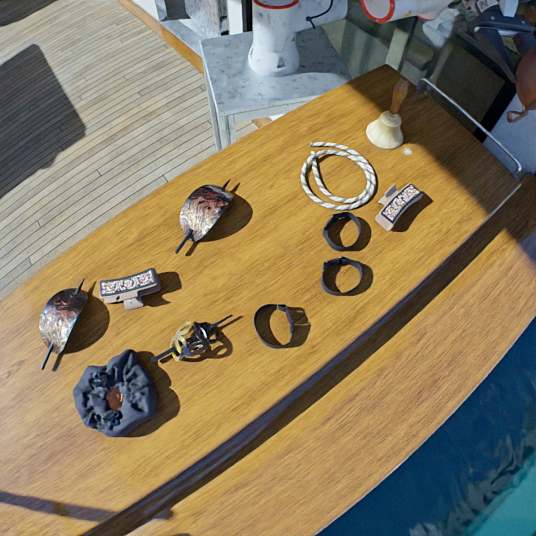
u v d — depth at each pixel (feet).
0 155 6.031
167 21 7.425
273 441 1.975
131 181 5.718
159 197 2.318
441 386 2.079
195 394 1.882
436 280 2.330
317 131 2.523
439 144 2.508
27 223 5.453
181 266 2.145
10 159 5.979
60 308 1.922
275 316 2.040
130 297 1.936
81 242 2.202
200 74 6.651
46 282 2.101
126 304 2.028
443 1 1.699
